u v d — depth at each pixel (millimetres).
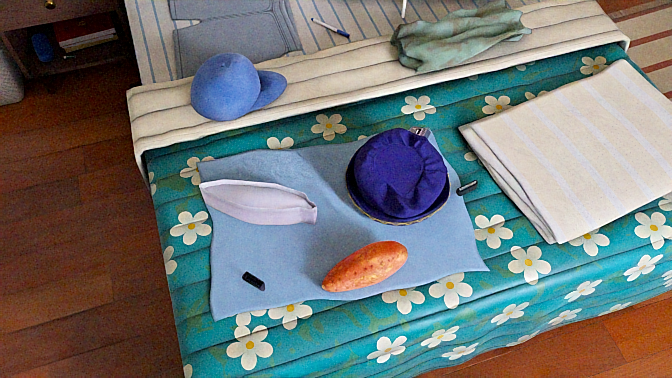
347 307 1276
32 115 2376
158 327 1862
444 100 1634
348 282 1252
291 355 1221
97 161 2243
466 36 1665
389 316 1264
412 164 1375
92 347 1826
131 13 1895
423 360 1452
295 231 1384
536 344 1834
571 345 1833
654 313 1895
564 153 1497
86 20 2401
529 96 1647
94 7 2152
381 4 1920
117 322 1872
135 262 1995
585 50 1747
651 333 1857
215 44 1798
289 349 1225
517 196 1431
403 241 1369
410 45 1645
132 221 2089
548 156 1491
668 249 1394
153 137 1518
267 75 1610
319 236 1376
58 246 2031
